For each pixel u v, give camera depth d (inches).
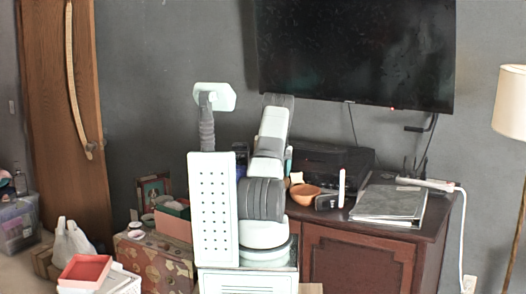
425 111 87.61
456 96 86.95
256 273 50.16
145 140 128.40
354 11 88.14
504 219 87.48
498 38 80.06
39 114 141.56
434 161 92.26
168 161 126.18
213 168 47.26
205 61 112.68
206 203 48.36
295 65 97.81
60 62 130.86
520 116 59.45
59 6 125.91
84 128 132.19
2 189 143.67
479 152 87.23
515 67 67.35
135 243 110.14
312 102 102.15
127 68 125.31
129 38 122.47
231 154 46.58
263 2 96.64
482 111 85.08
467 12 81.75
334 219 71.49
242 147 88.23
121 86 127.97
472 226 91.26
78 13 122.75
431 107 86.75
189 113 118.80
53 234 155.07
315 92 97.58
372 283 72.11
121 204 139.89
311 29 93.58
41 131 143.07
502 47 80.11
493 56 81.43
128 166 134.22
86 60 125.29
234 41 107.55
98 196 136.54
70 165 139.59
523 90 58.64
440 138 90.55
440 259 84.68
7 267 132.63
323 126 102.31
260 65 101.74
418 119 91.85
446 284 96.91
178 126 121.54
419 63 85.27
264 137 56.38
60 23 127.22
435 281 84.19
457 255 94.24
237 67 108.89
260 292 50.65
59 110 136.00
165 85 120.34
